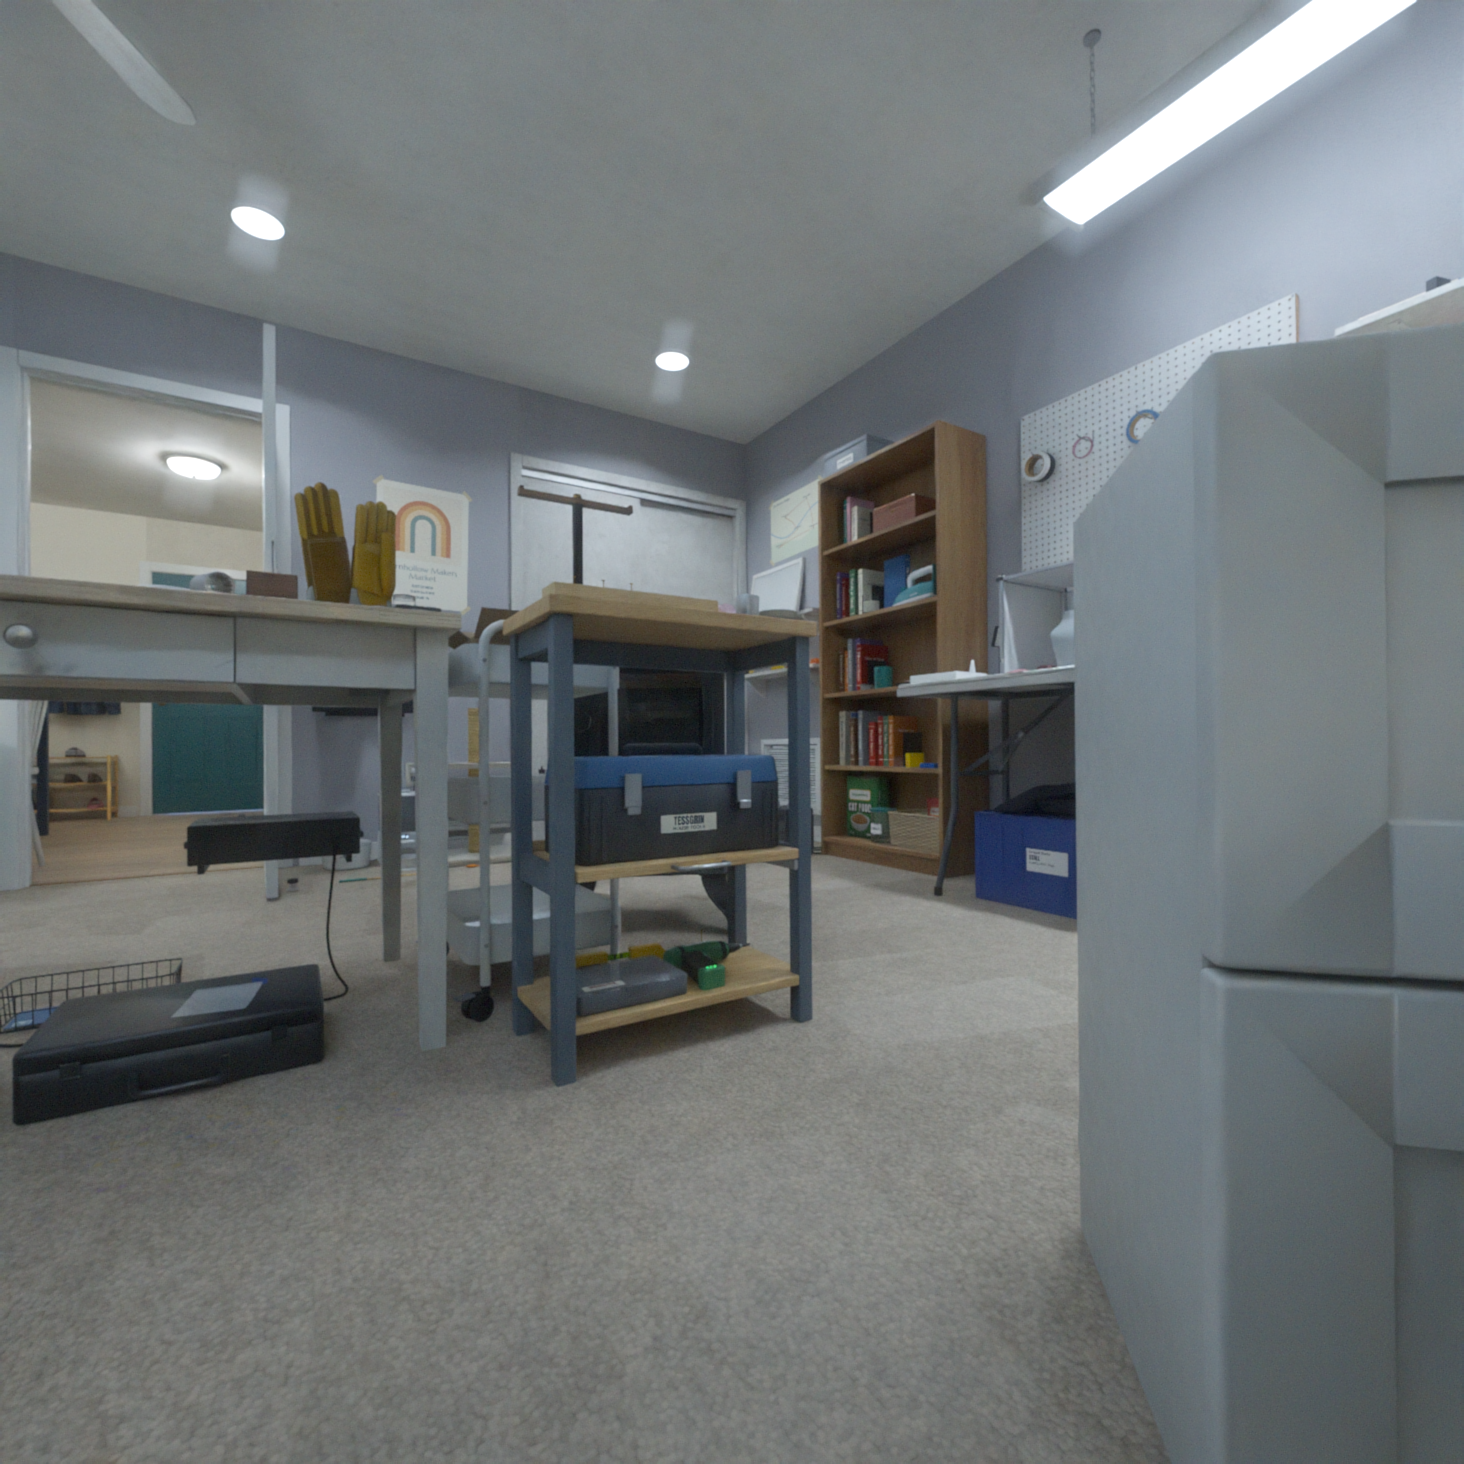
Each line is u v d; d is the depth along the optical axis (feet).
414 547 11.366
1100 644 2.202
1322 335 6.482
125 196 8.013
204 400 9.910
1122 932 2.013
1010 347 9.290
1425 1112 1.328
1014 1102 3.388
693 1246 2.428
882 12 6.070
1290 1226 1.378
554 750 3.581
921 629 10.502
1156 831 1.741
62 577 18.071
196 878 9.542
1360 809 1.354
